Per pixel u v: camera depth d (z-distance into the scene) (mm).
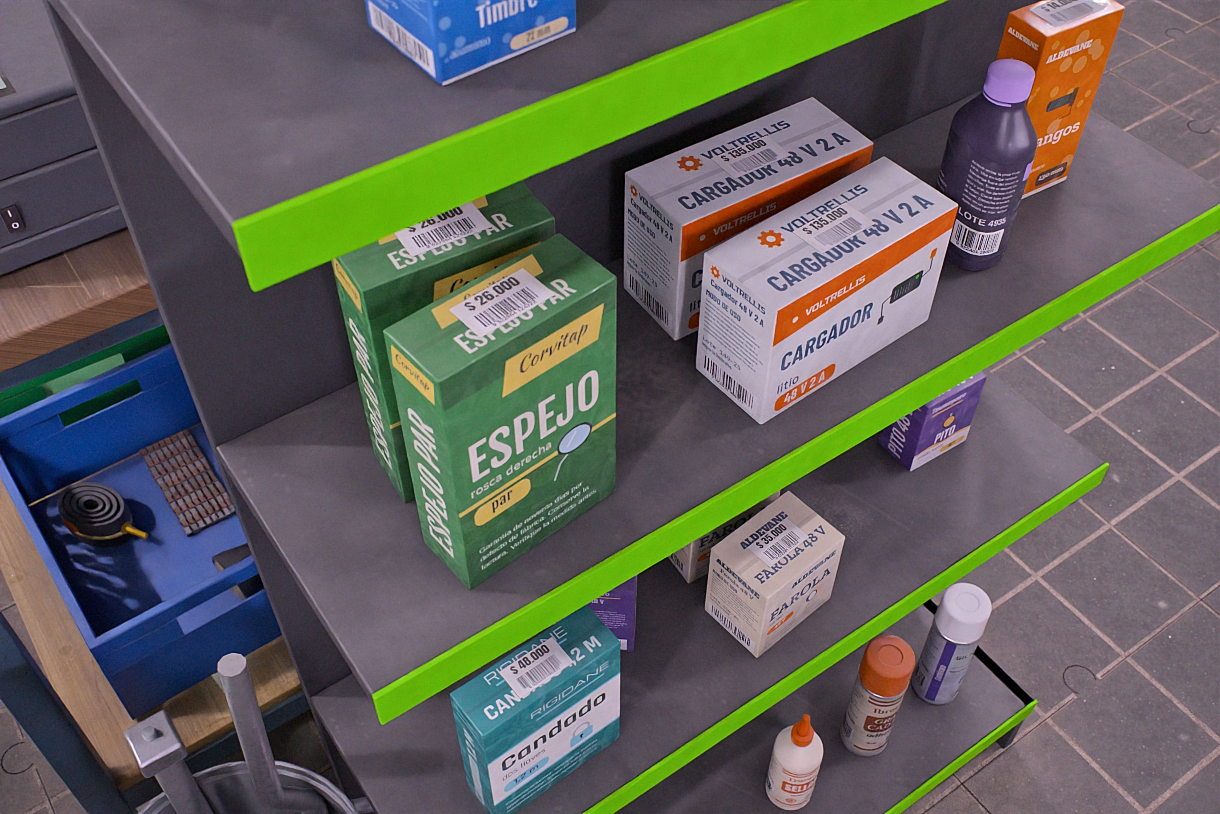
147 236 697
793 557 1071
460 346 628
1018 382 2098
